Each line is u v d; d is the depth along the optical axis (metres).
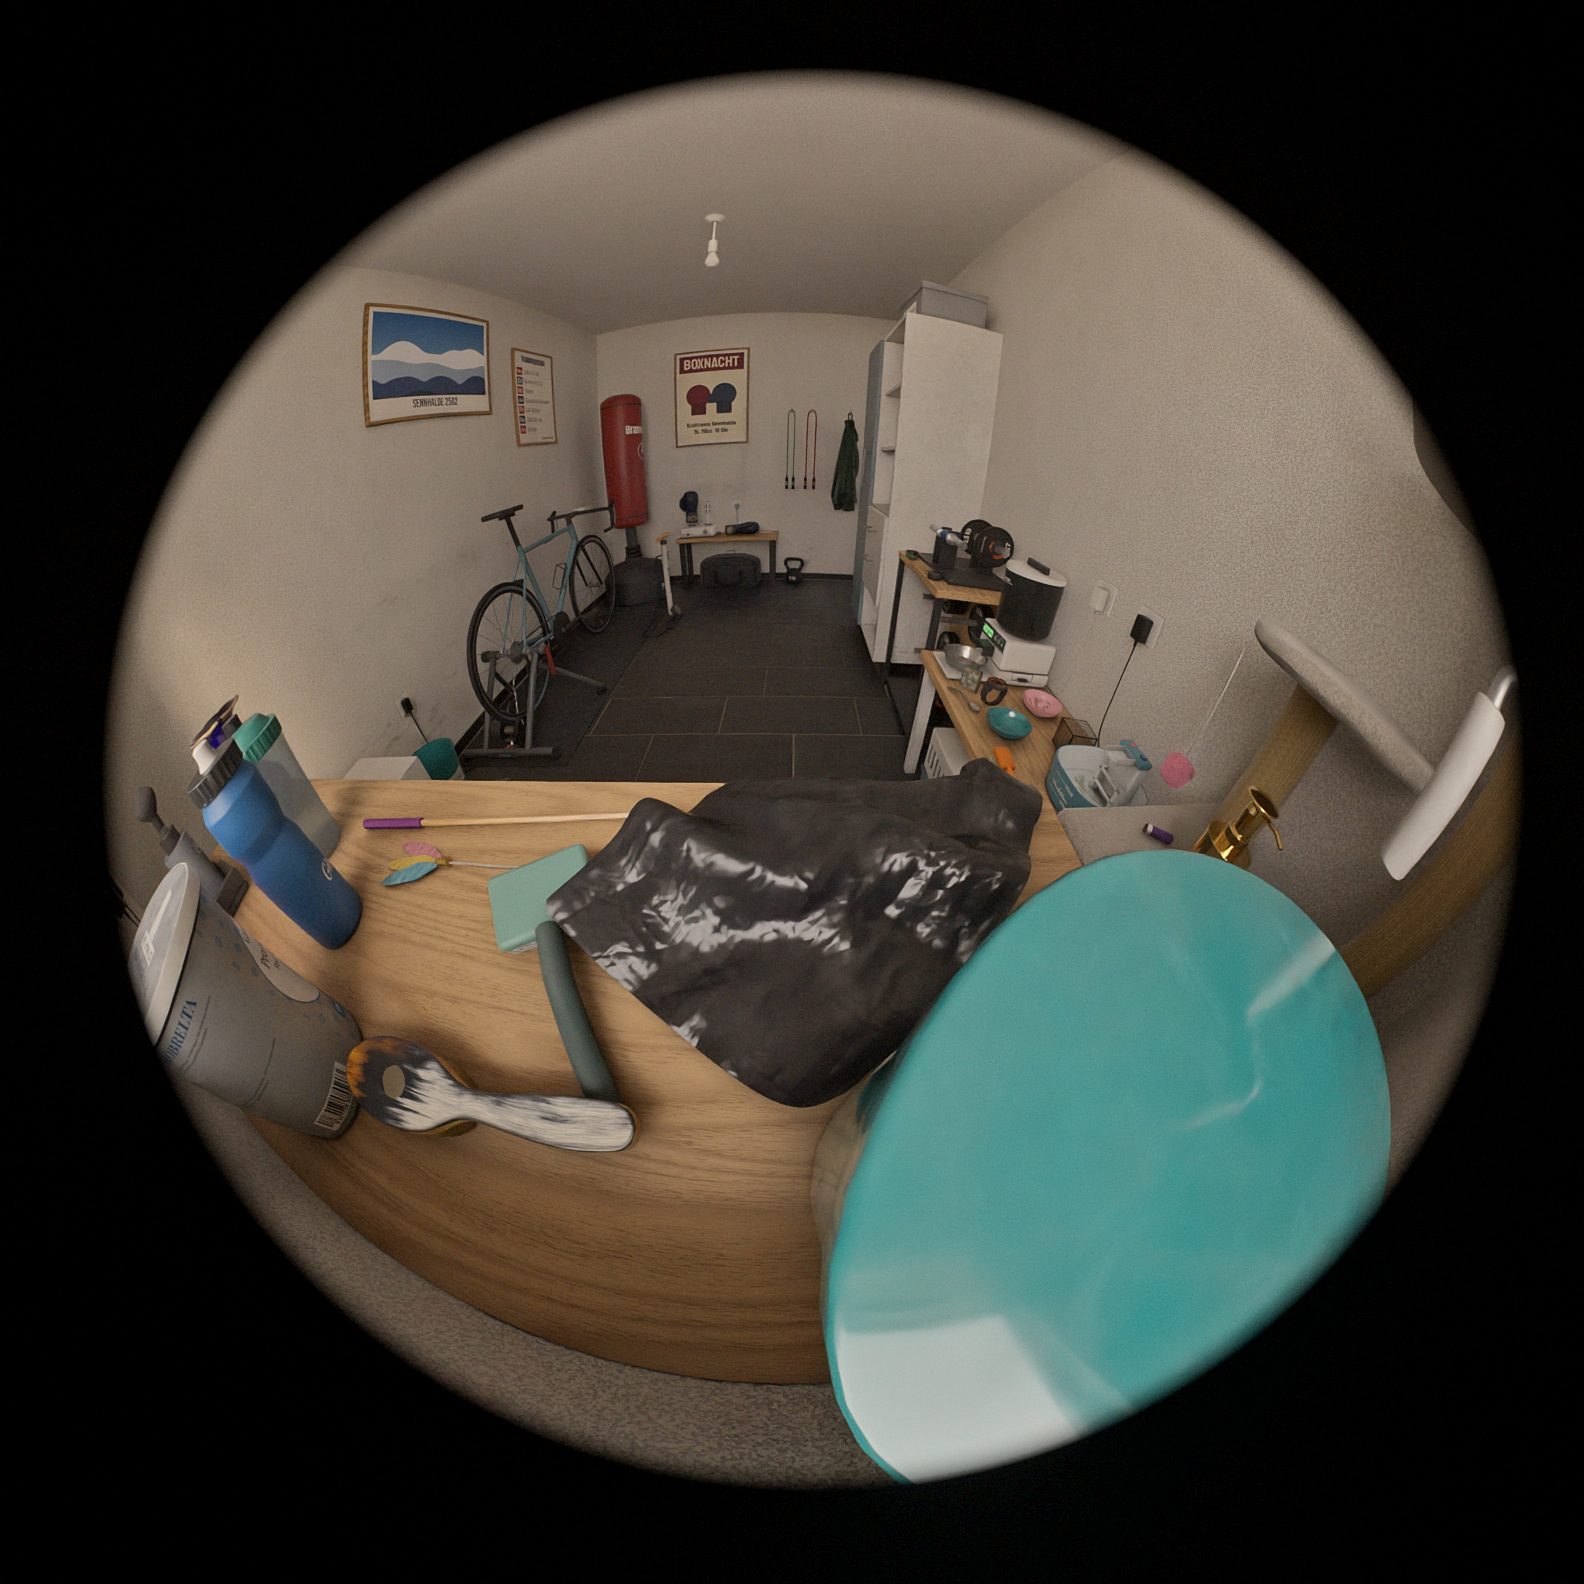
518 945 0.235
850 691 2.058
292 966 0.167
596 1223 0.125
